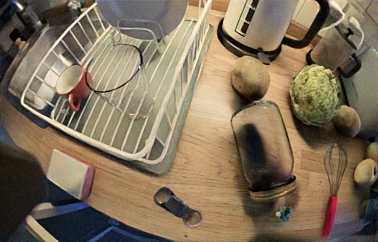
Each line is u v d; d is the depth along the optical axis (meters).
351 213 0.176
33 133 0.235
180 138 0.245
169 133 0.225
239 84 0.231
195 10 0.378
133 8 0.234
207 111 0.262
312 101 0.201
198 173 0.226
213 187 0.219
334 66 0.250
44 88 0.475
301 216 0.194
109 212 0.197
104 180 0.216
